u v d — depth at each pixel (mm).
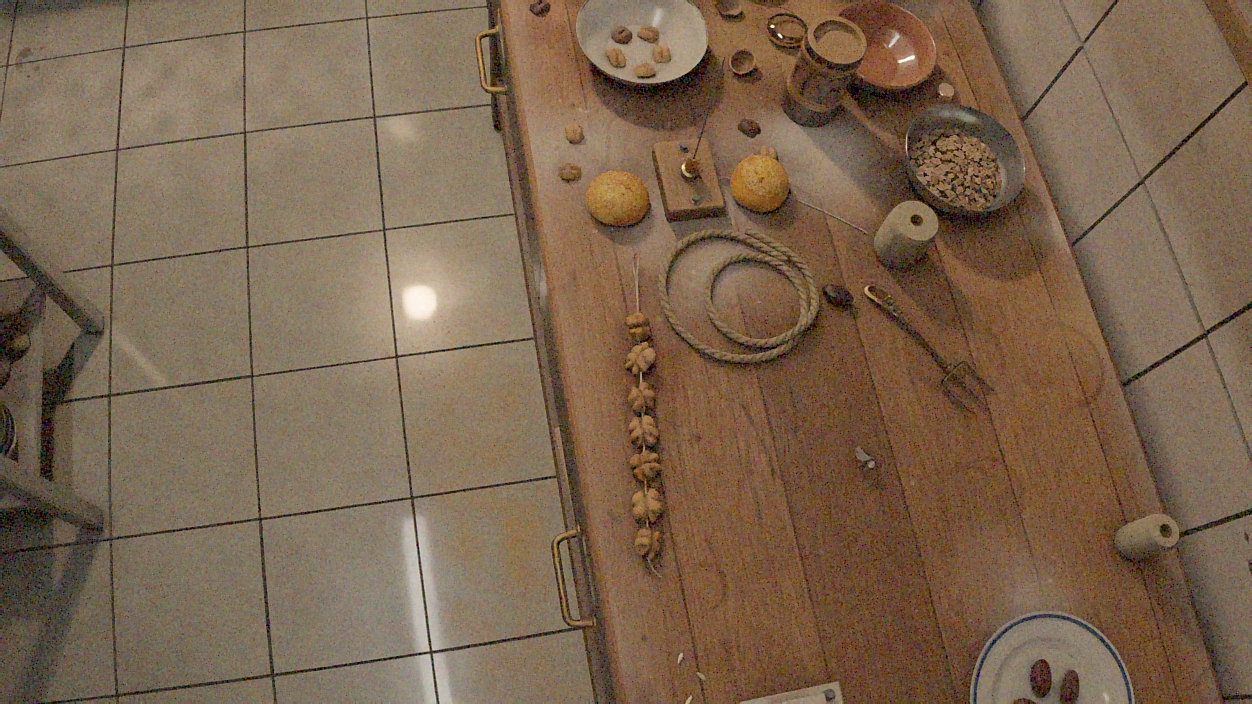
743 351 1099
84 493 1772
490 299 2014
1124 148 1092
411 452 1877
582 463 1031
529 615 1786
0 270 1919
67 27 2162
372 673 1716
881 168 1214
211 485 1808
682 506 1025
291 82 2163
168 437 1832
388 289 1999
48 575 1707
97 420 1828
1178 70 980
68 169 2023
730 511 1029
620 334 1091
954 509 1056
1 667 1633
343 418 1887
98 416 1831
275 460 1841
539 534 1844
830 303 1134
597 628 1076
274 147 2095
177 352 1898
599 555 997
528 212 1247
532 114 1188
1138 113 1057
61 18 2171
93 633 1679
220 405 1868
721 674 964
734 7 1283
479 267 2039
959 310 1150
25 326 1656
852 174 1206
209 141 2084
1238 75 896
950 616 1010
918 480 1064
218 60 2167
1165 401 1081
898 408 1094
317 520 1807
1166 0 978
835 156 1213
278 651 1710
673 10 1246
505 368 1962
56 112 2073
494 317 2000
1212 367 996
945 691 980
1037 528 1057
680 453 1047
